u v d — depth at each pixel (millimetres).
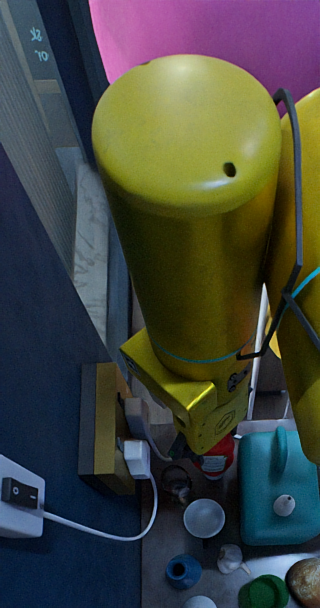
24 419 275
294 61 259
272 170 165
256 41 244
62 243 649
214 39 241
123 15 248
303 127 185
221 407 364
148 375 296
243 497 527
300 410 196
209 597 613
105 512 455
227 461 573
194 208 160
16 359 268
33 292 297
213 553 627
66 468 346
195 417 307
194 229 169
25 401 278
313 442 191
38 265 308
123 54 266
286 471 524
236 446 665
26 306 285
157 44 249
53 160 627
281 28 243
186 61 165
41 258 314
